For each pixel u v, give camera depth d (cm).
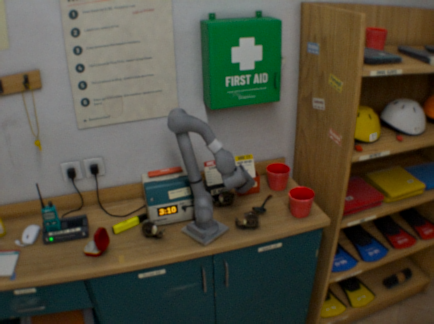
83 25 131.3
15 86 131.6
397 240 191.8
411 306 208.2
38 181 153.1
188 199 148.2
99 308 137.0
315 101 156.5
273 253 149.8
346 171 143.2
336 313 194.0
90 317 165.7
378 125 152.4
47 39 129.7
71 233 140.4
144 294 140.0
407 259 227.9
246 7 146.8
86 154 154.6
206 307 153.2
